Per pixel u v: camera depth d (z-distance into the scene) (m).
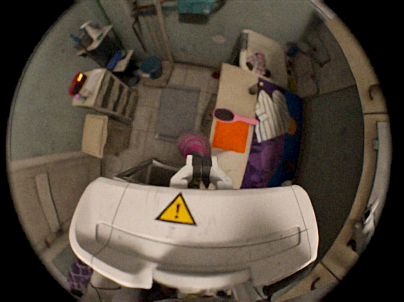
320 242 0.238
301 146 0.558
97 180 0.078
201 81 1.354
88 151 0.812
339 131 0.297
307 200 0.071
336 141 0.318
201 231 0.061
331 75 0.277
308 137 0.518
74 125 0.709
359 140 0.166
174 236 0.057
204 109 1.381
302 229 0.053
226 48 0.909
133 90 1.250
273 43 0.588
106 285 0.119
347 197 0.194
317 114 0.454
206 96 1.374
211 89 1.368
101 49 0.656
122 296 0.421
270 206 0.072
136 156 1.375
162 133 1.367
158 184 1.416
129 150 1.365
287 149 0.551
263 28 0.509
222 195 0.081
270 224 0.062
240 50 0.601
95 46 0.415
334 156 0.326
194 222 0.065
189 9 0.423
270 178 0.556
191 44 0.931
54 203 0.464
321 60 0.312
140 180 1.398
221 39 0.793
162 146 1.386
